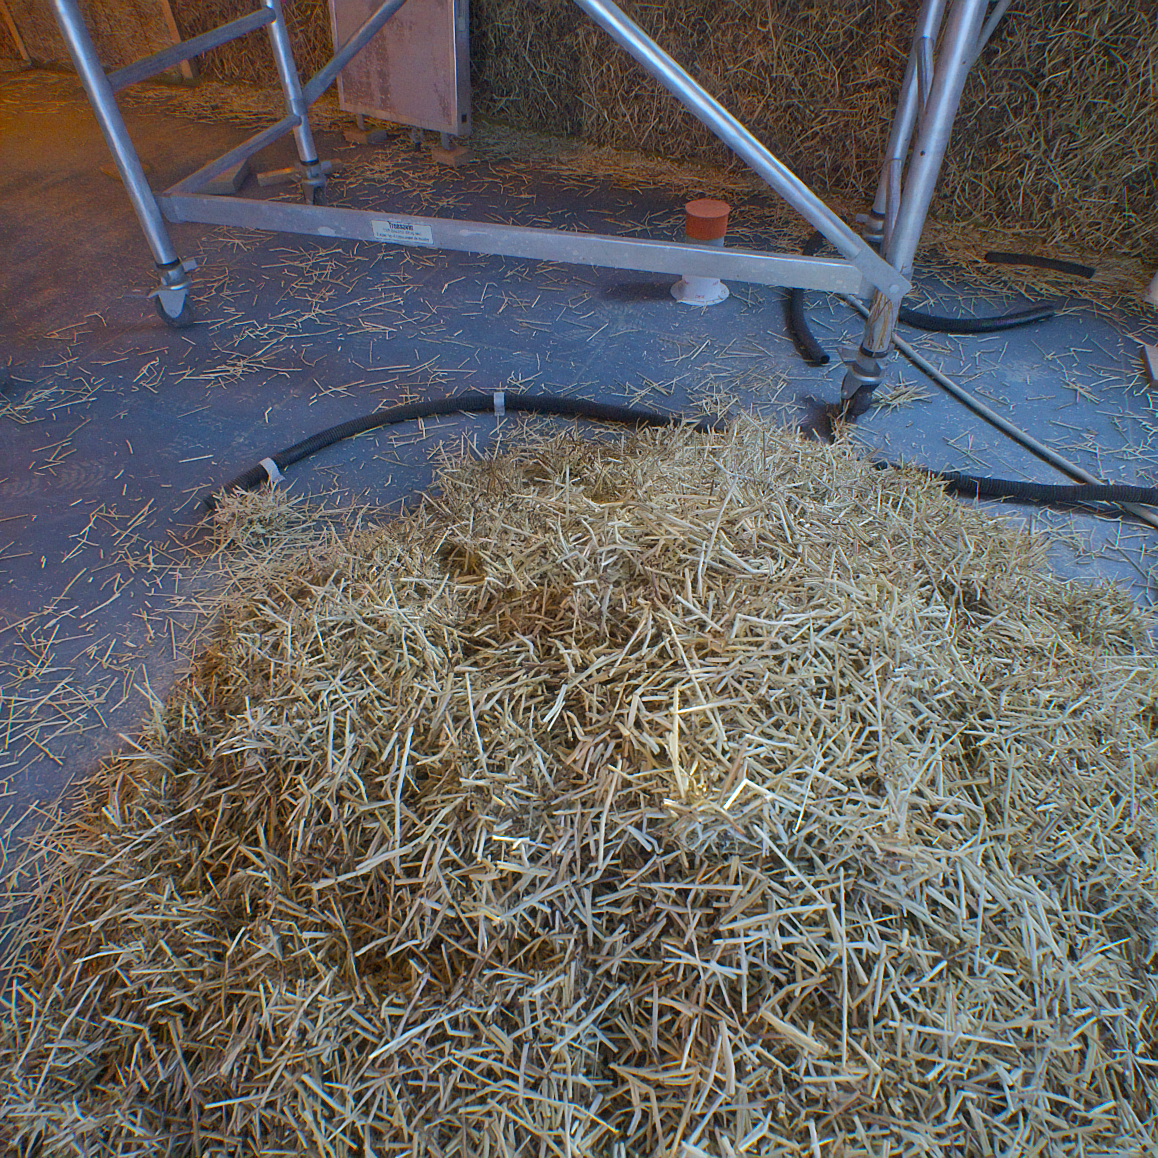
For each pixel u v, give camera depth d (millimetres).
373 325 2063
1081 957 764
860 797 711
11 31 3699
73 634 1359
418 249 2369
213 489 1620
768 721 743
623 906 711
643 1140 672
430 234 1743
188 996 823
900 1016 651
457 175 2780
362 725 921
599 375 1885
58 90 3591
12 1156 835
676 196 2618
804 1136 611
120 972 871
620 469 1262
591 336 2010
